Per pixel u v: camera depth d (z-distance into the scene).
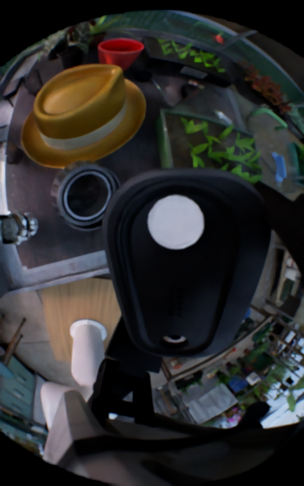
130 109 0.235
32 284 0.262
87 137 0.203
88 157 0.239
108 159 0.260
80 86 0.111
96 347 0.331
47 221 0.248
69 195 0.252
